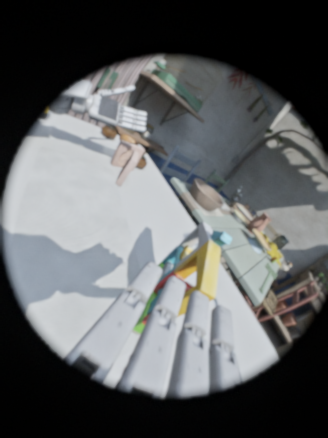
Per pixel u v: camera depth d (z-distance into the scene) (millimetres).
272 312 1218
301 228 1737
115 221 391
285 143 1839
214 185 2492
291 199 1820
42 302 190
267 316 1218
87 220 338
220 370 60
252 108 1398
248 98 1377
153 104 1084
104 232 346
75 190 372
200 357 62
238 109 1454
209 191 1011
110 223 376
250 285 613
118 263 316
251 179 2179
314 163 1604
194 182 863
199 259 187
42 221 267
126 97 900
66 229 290
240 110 1475
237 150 2020
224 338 80
